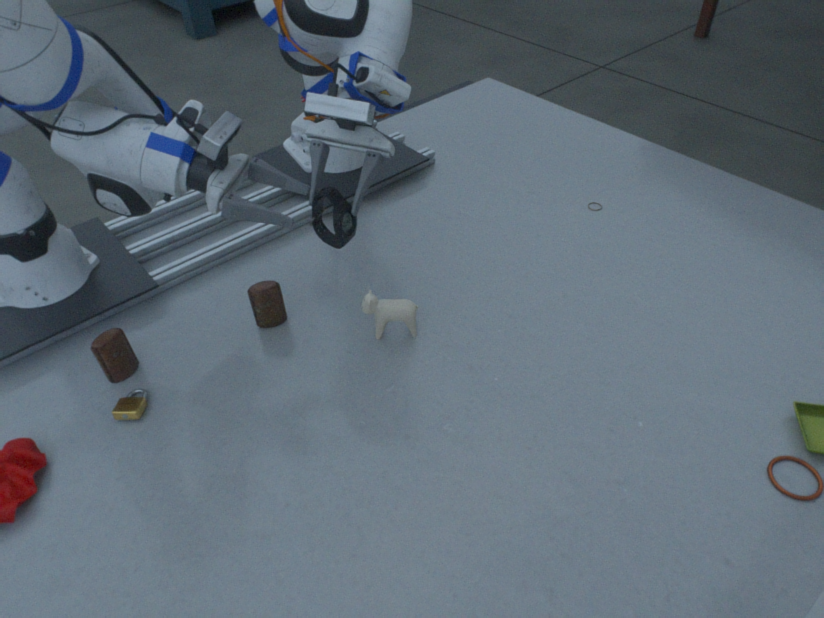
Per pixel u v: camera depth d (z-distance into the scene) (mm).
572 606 706
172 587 733
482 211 1295
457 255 1187
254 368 986
